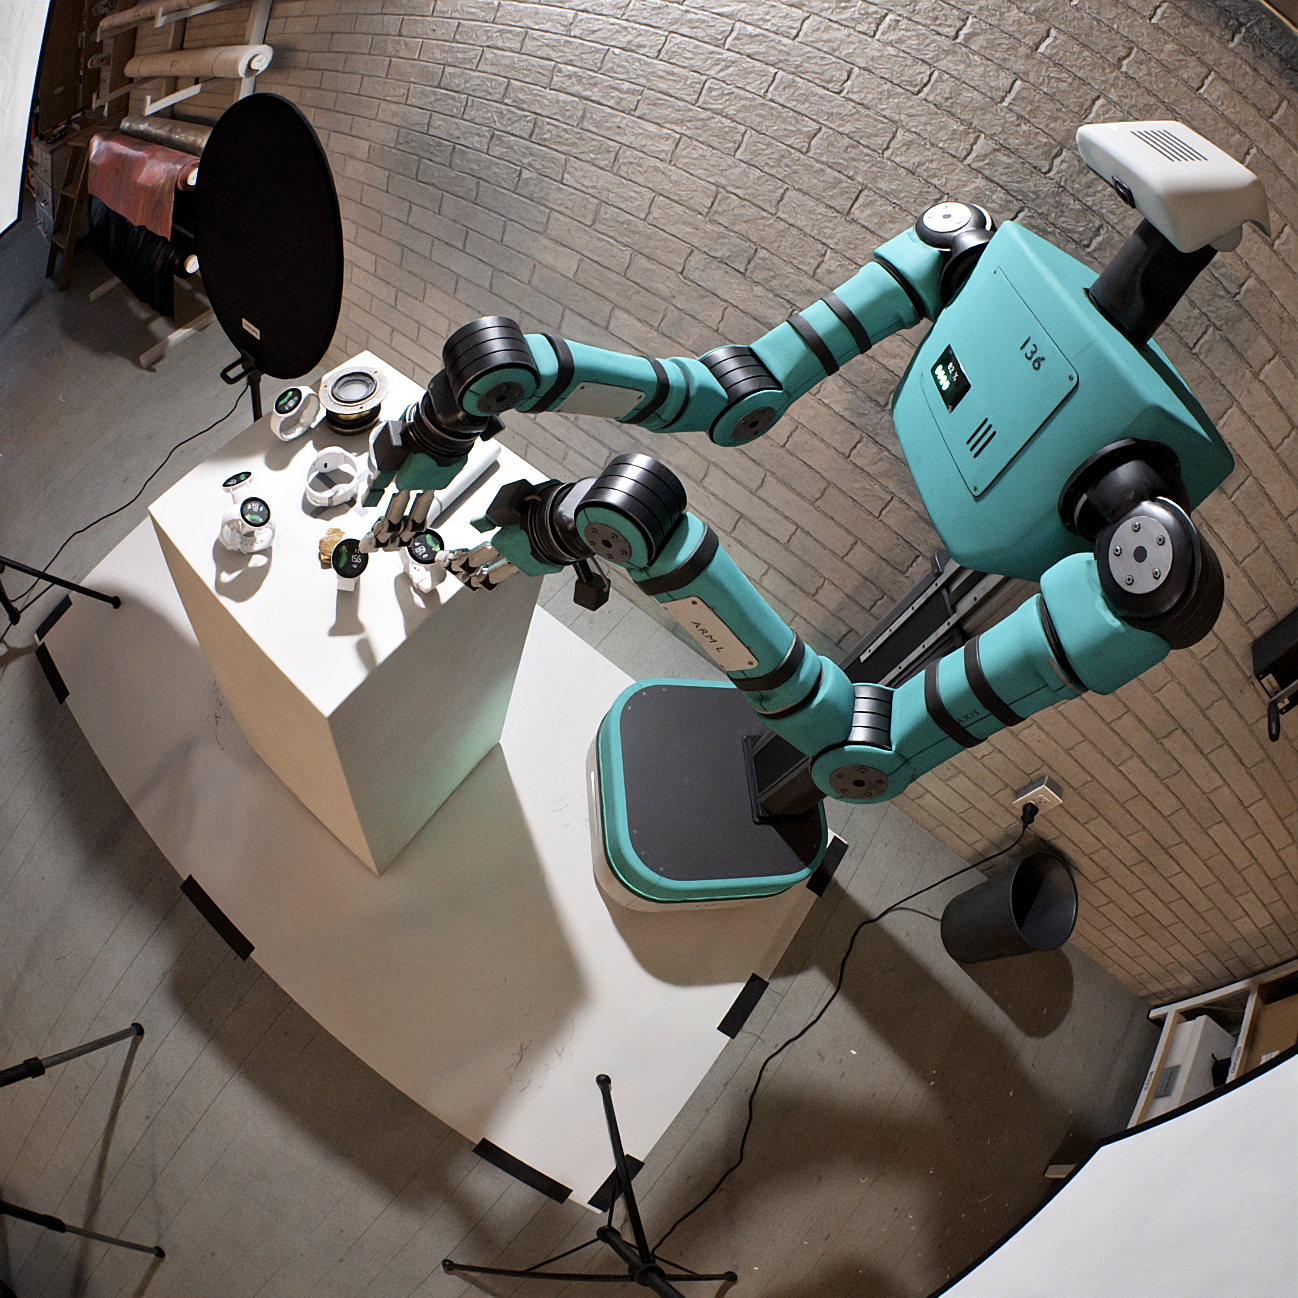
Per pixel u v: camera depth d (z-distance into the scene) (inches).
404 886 53.49
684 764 55.59
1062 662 19.32
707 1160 49.29
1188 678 42.93
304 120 21.89
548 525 21.88
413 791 46.23
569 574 73.05
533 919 55.91
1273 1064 8.88
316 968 47.30
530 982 53.19
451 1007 49.93
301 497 30.65
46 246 69.87
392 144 46.57
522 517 22.53
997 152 27.89
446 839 56.66
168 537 27.11
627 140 38.87
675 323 48.77
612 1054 52.17
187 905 44.88
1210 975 59.92
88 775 45.16
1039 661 19.77
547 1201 43.40
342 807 39.41
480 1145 44.46
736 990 58.17
